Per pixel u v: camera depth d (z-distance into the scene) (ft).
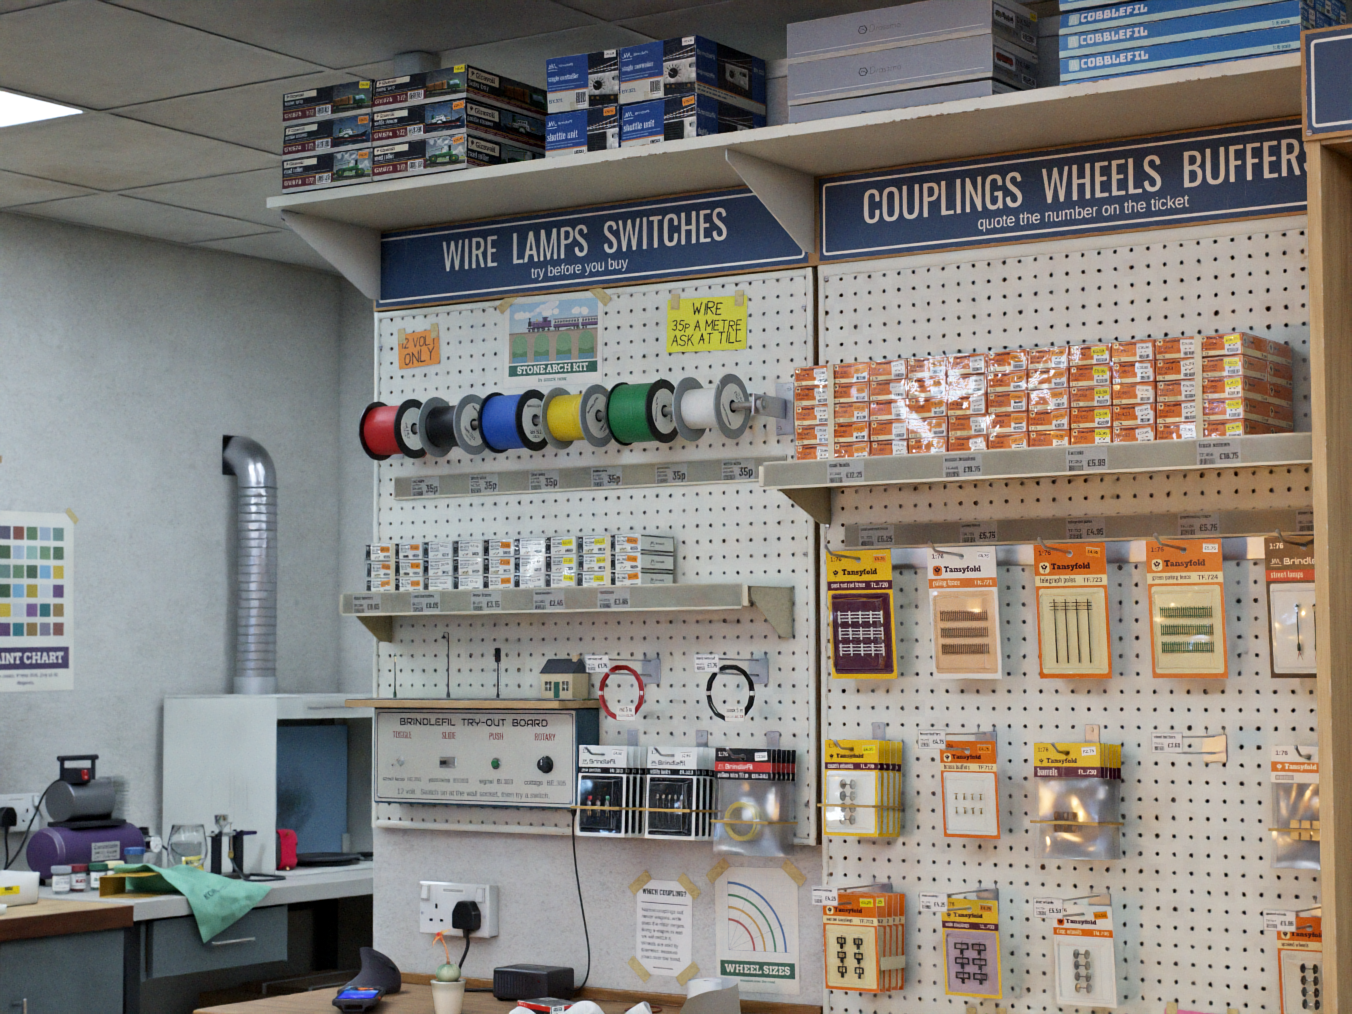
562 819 13.472
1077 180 12.008
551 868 13.599
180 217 19.865
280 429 22.031
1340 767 10.108
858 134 11.835
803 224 12.709
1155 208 11.781
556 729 13.274
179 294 21.075
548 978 13.129
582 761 13.080
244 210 19.577
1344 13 11.384
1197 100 11.147
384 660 14.209
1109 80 10.980
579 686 13.328
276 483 21.400
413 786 13.781
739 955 12.911
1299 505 11.335
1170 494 11.767
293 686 22.037
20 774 19.446
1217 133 11.632
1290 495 11.360
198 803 20.326
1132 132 11.807
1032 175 12.140
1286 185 11.436
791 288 12.869
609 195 13.337
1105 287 11.914
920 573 12.370
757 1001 12.787
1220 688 11.491
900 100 12.094
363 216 13.933
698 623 13.066
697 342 13.161
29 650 19.562
